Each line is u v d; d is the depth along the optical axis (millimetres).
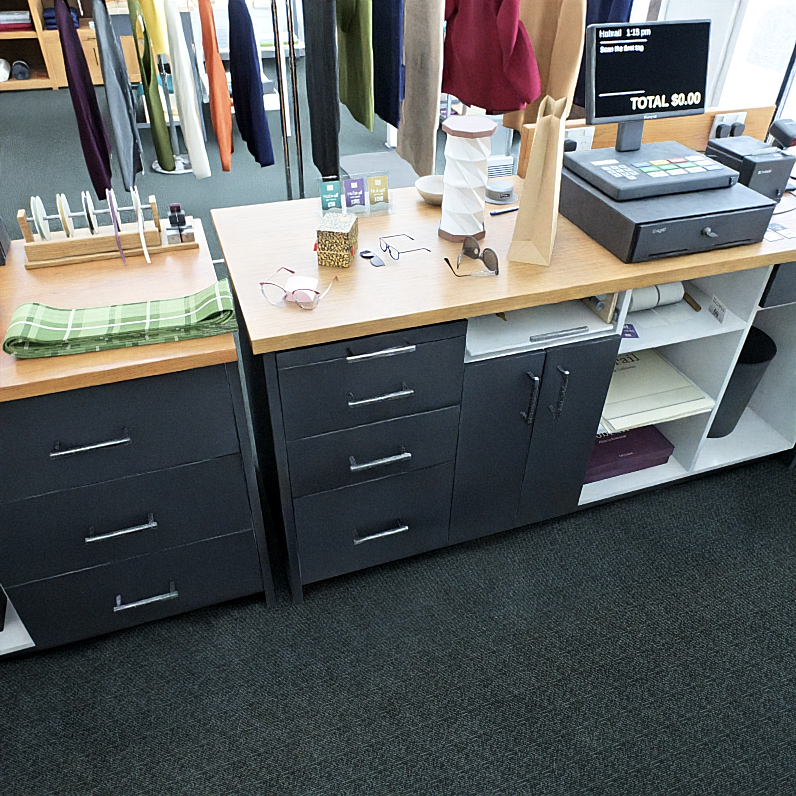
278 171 4605
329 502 1716
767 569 2051
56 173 4506
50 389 1271
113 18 4406
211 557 1714
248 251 1637
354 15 2763
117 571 1635
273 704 1696
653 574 2029
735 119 2162
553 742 1635
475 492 1888
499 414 1731
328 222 1565
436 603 1936
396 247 1668
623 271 1589
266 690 1725
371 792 1540
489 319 1718
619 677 1769
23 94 5979
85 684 1729
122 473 1467
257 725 1655
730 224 1640
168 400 1395
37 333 1303
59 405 1320
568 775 1576
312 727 1653
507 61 2958
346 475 1678
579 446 1921
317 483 1661
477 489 1883
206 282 1554
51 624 1668
